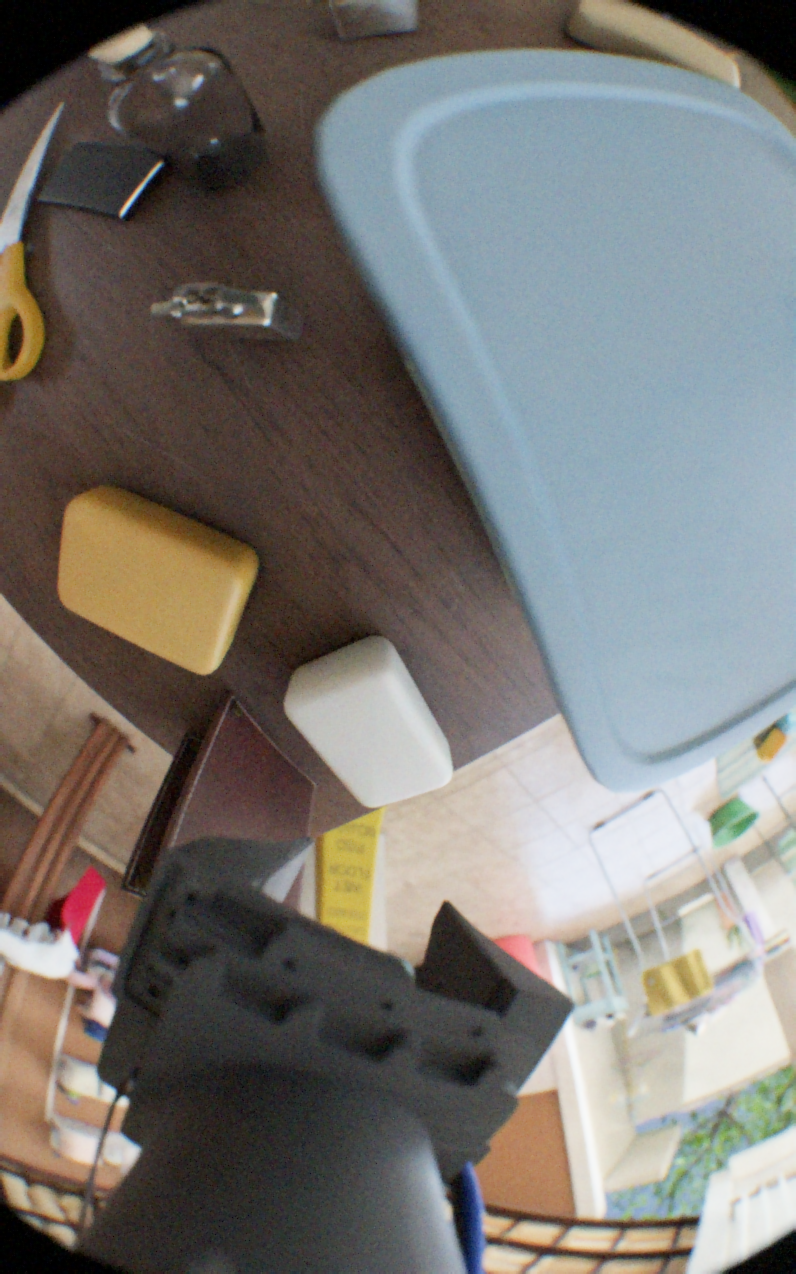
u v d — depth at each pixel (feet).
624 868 6.884
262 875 0.278
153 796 4.775
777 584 0.249
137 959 0.208
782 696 0.316
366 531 0.550
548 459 0.201
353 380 0.436
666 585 0.247
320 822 0.915
